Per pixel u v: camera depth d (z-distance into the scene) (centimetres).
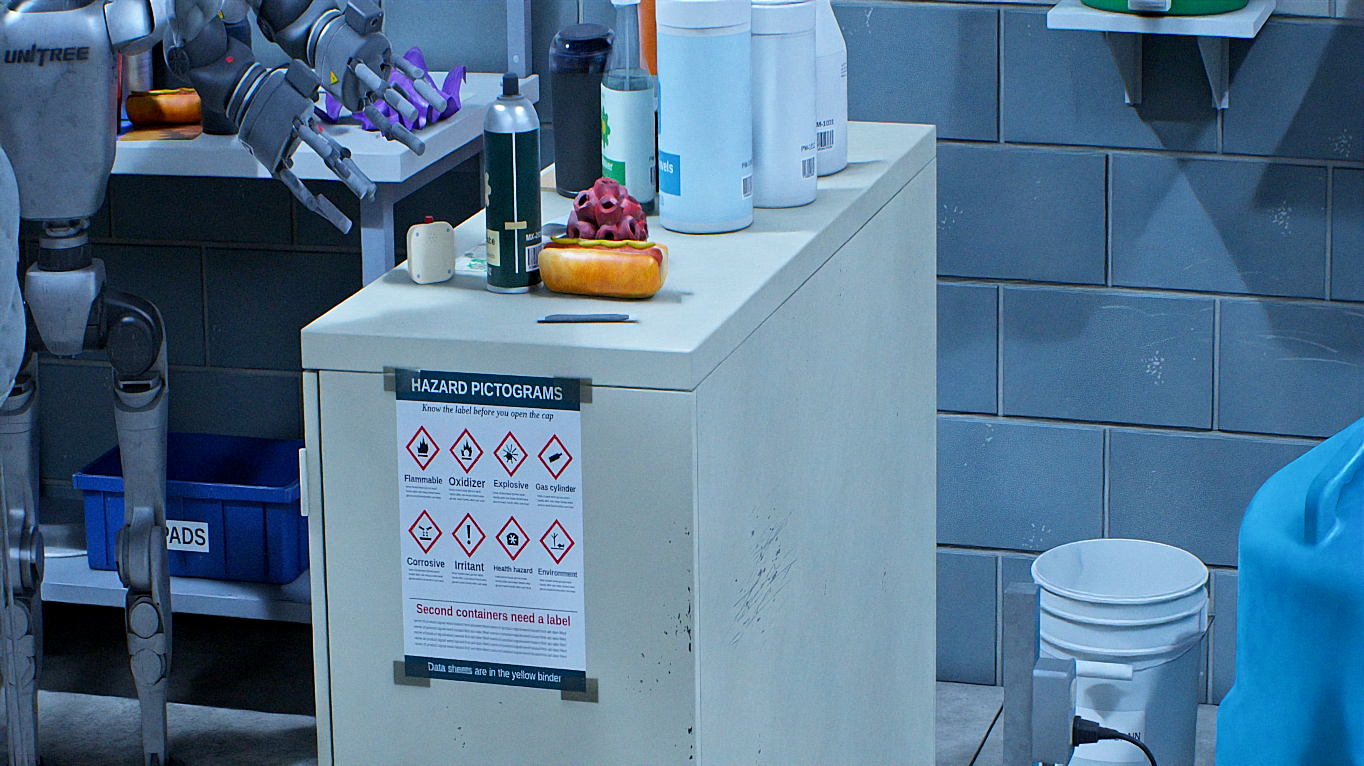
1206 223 588.4
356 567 366.8
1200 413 596.5
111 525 616.7
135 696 626.1
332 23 387.8
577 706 362.5
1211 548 601.6
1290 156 581.0
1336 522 494.8
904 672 458.5
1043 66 590.9
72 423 666.7
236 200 644.4
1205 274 590.5
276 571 608.5
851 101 603.0
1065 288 599.4
